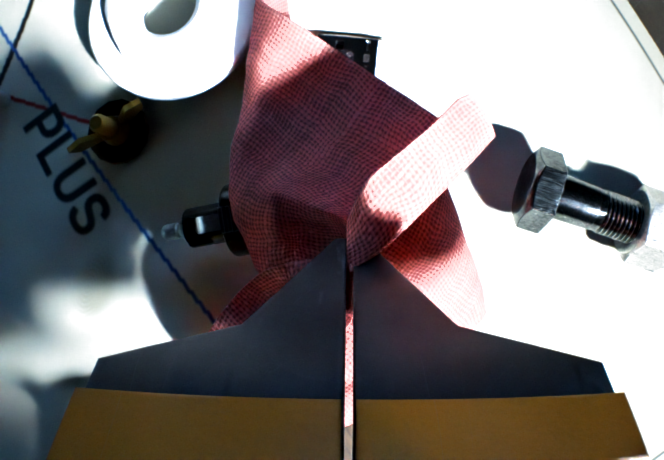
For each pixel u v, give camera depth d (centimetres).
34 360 18.9
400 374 8.1
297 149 15.2
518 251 17.9
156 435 7.0
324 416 7.3
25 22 18.9
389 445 6.9
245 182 15.1
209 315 18.5
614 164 17.7
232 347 8.8
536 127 17.9
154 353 8.6
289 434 7.0
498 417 7.1
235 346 8.8
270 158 15.2
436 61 18.0
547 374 8.0
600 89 17.7
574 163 17.8
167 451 6.8
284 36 15.1
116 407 7.4
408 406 7.3
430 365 8.2
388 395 7.8
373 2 18.1
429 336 9.0
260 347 8.8
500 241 18.0
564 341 17.8
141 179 18.6
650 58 17.6
